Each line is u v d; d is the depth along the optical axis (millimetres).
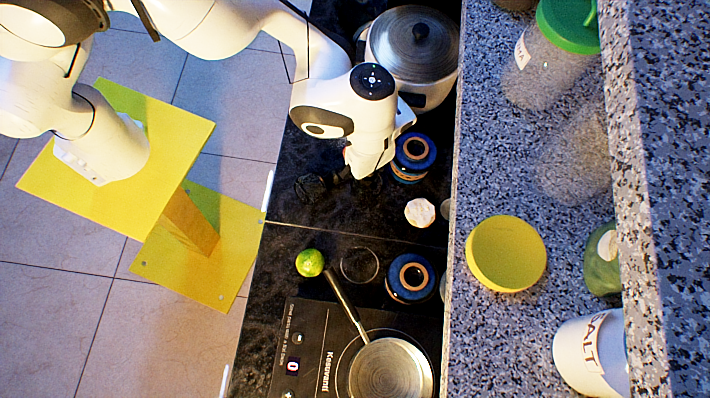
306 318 942
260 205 1975
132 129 1040
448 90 1135
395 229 1088
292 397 883
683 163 230
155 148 1100
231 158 2050
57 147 1078
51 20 478
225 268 1855
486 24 718
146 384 1694
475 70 685
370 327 942
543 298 563
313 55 742
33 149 2017
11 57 649
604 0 293
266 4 624
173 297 1814
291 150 1151
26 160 1996
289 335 928
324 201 1105
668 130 237
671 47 258
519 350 539
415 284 951
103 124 909
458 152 632
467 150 634
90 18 502
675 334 198
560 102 671
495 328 546
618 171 250
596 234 569
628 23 263
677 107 243
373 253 1063
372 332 938
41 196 1041
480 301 557
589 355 459
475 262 557
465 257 577
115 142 970
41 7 467
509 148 638
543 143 644
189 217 1514
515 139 644
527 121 656
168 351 1740
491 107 662
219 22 548
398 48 1056
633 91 247
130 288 1818
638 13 266
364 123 727
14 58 652
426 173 1114
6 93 704
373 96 676
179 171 1081
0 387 1665
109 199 1047
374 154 853
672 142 234
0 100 701
